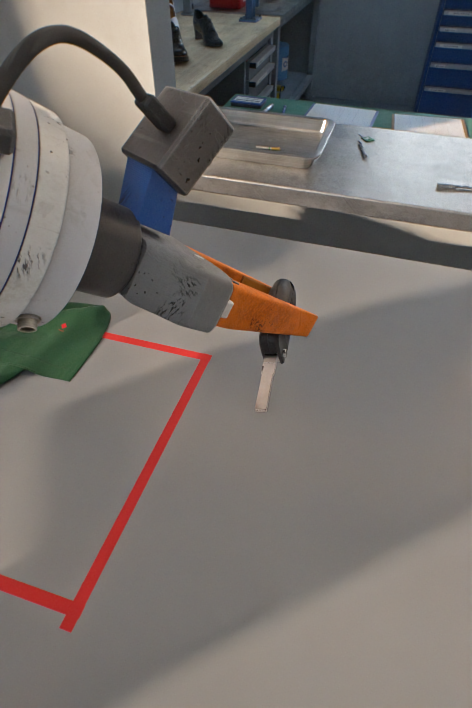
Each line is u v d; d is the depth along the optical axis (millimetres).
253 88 2620
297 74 4194
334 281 837
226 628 447
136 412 629
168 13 1063
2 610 458
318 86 4328
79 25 1033
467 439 599
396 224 1118
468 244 1097
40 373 674
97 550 499
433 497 543
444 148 1149
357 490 549
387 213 973
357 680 418
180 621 451
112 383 665
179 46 1983
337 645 437
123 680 418
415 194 979
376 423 617
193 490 548
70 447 590
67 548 500
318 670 423
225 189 1049
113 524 519
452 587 473
